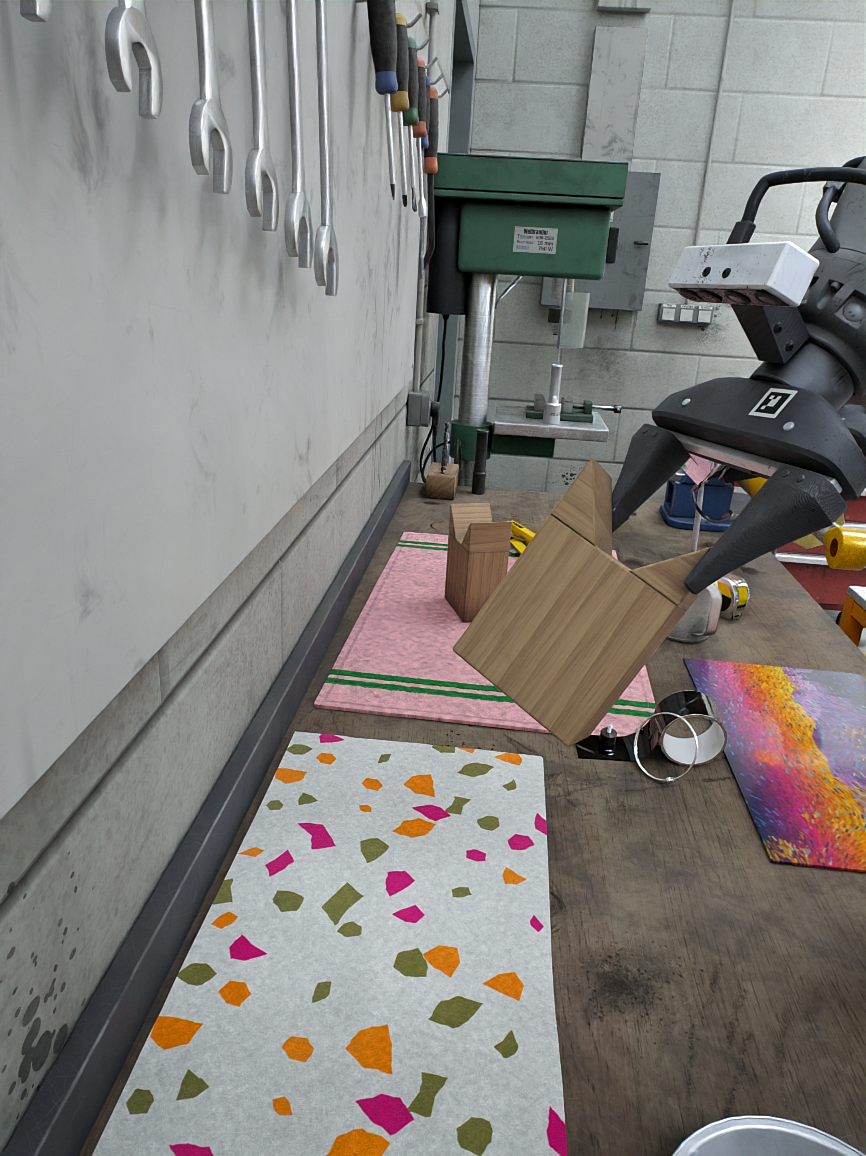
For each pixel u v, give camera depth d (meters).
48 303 0.353
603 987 0.583
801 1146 0.450
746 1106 0.505
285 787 0.775
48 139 0.343
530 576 0.500
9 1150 0.408
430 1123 0.479
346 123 0.908
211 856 0.646
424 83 1.207
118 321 0.418
